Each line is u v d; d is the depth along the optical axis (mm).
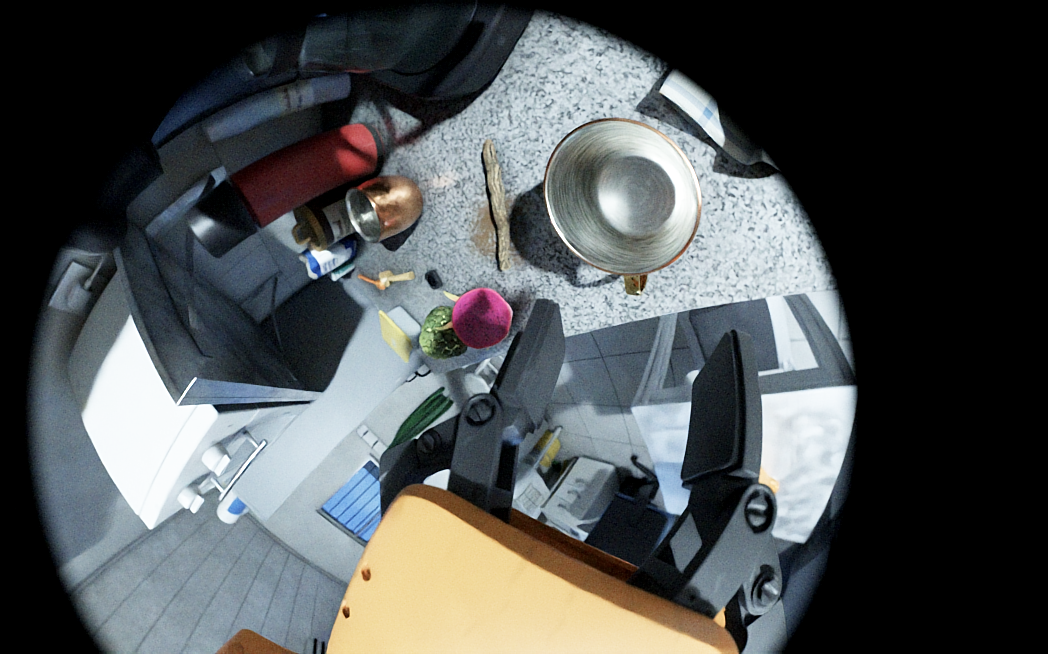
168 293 121
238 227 139
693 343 483
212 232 117
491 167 130
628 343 868
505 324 282
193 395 113
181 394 101
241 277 358
